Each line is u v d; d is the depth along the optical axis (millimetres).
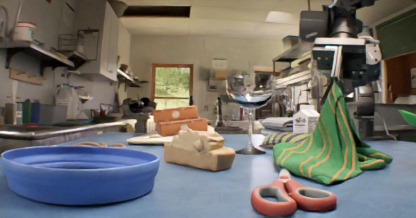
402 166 409
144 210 234
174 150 484
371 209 223
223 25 5350
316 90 2432
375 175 361
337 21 582
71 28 2640
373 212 214
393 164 434
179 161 472
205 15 4795
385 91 4429
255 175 397
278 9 4392
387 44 4160
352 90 799
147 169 273
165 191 302
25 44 1427
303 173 365
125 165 377
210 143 431
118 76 4478
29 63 1841
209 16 4845
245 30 5642
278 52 6364
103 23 2766
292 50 3182
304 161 400
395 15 3952
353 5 578
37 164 324
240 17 4865
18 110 1424
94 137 917
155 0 4088
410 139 2975
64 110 2037
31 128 1298
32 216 183
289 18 4804
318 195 262
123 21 5027
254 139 1022
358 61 508
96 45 2734
